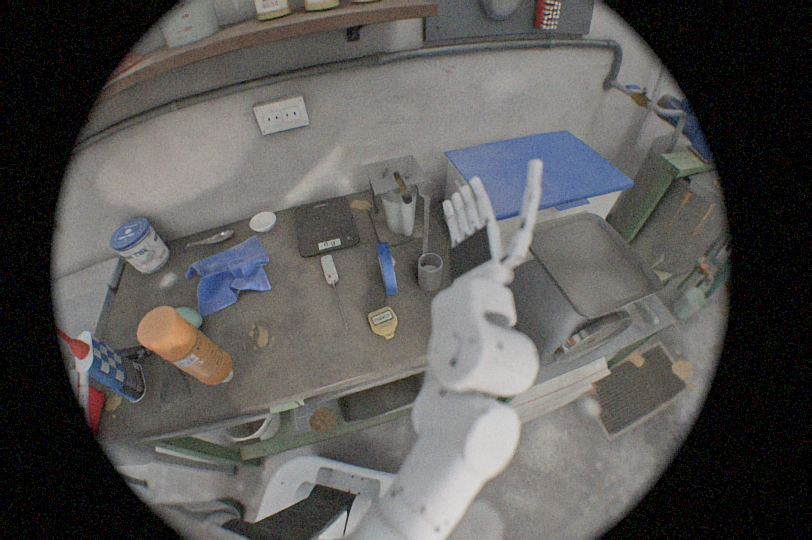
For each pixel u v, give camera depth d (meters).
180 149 0.712
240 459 1.066
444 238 0.819
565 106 0.938
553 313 0.604
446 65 0.748
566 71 0.838
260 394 0.584
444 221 1.048
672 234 0.925
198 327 0.691
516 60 0.780
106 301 0.759
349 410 1.168
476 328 0.287
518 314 0.723
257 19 0.513
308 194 0.935
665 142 0.947
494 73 0.796
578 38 0.760
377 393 1.203
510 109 0.899
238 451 1.075
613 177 0.748
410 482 0.274
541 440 1.202
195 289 0.766
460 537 1.008
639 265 0.566
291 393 0.582
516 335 0.324
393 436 1.264
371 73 0.717
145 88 0.578
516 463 1.156
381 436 1.267
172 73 0.579
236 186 0.842
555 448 1.175
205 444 0.888
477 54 0.744
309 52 0.642
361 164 0.908
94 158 0.638
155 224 0.844
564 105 0.934
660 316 0.756
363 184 0.965
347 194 0.972
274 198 0.910
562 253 0.607
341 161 0.881
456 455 0.272
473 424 0.273
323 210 0.901
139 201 0.774
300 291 0.739
